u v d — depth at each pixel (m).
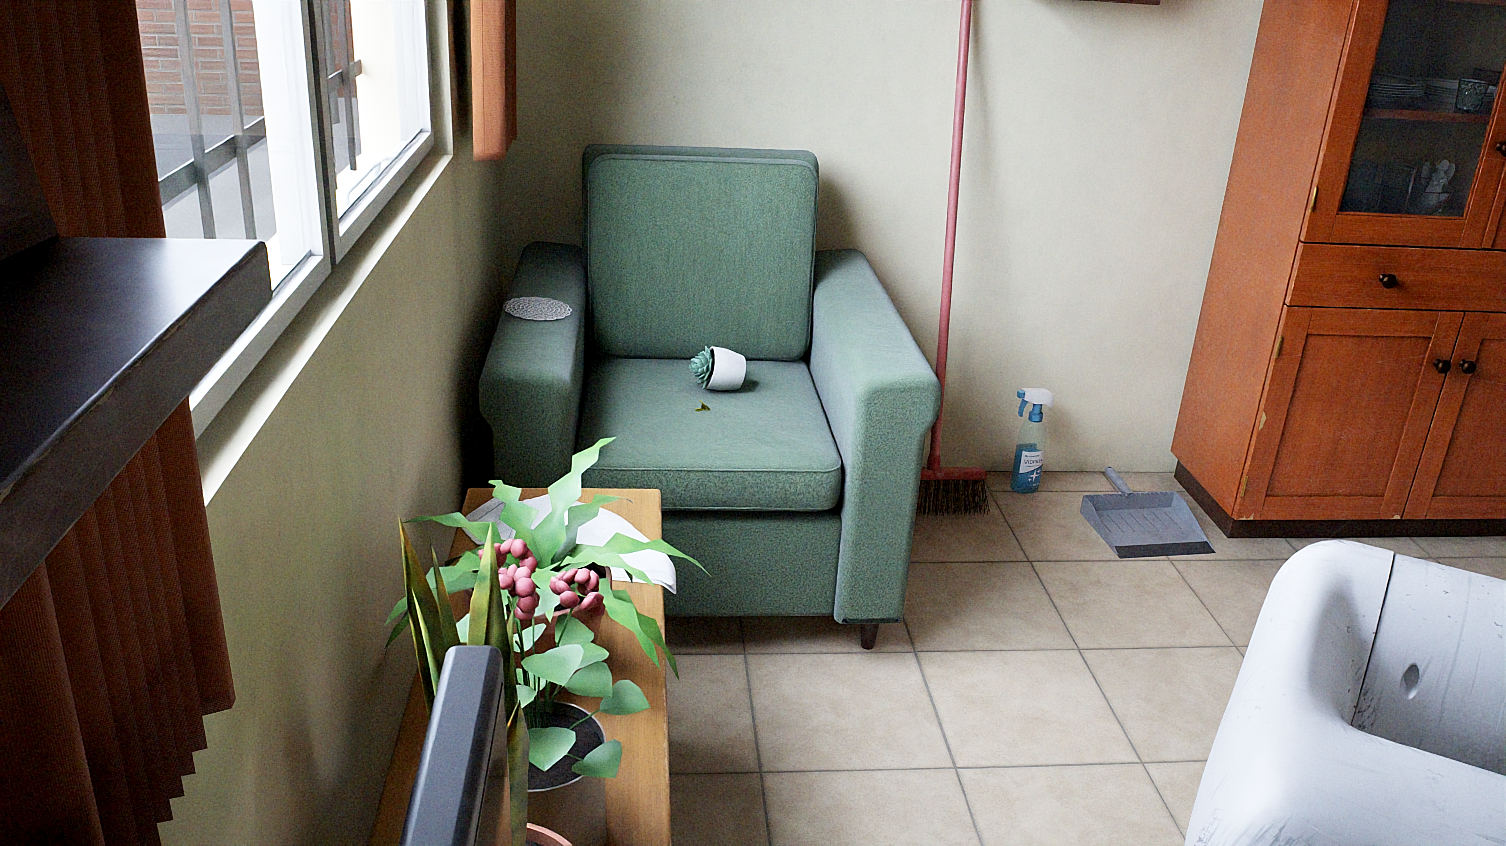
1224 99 2.630
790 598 2.148
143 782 0.534
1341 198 2.347
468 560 1.263
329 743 1.179
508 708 0.846
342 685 1.233
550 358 1.957
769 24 2.482
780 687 2.125
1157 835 1.820
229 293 0.317
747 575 2.119
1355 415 2.567
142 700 0.535
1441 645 0.375
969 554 2.593
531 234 2.627
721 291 2.391
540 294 2.245
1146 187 2.702
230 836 0.884
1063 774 1.943
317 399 1.130
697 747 1.963
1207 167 2.694
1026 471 2.842
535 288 2.273
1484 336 2.505
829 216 2.668
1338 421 2.570
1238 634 2.349
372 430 1.369
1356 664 0.383
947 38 2.524
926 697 2.118
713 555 2.096
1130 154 2.666
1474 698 0.366
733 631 2.279
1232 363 2.663
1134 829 1.830
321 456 1.146
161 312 0.288
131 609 0.516
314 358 1.117
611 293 2.380
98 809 0.508
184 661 0.591
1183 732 2.057
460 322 2.041
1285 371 2.498
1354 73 2.238
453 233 1.950
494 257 2.509
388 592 1.465
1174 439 2.954
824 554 2.114
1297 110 2.393
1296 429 2.569
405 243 1.549
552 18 2.439
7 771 0.439
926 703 2.102
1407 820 0.295
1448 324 2.485
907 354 2.041
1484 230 2.400
